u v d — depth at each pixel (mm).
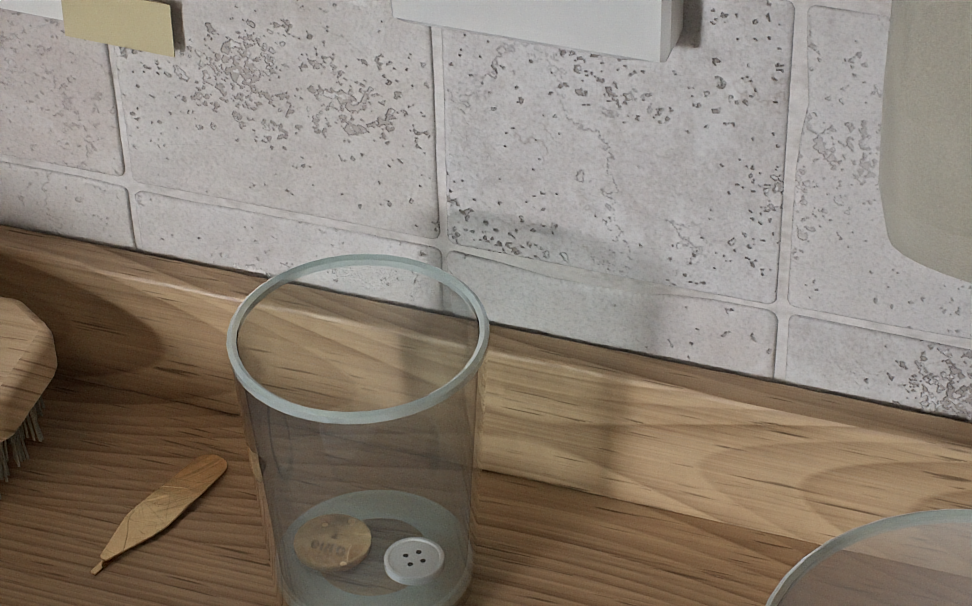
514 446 770
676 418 740
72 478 784
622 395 742
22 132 783
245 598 740
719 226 711
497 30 679
